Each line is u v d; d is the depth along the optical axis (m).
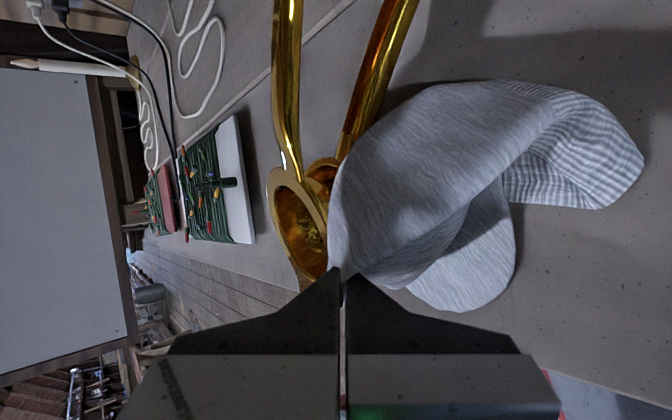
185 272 4.526
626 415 0.517
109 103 1.034
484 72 0.154
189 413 0.058
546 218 0.141
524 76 0.141
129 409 0.059
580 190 0.127
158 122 0.755
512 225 0.149
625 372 0.127
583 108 0.113
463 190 0.119
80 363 5.904
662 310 0.116
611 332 0.129
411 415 0.060
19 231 0.851
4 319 0.828
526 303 0.153
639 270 0.119
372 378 0.064
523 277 0.152
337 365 0.067
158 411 0.058
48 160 0.890
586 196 0.124
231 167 0.383
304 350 0.074
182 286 4.819
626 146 0.114
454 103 0.143
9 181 0.844
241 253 0.440
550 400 0.060
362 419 0.061
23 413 3.937
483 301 0.168
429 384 0.063
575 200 0.131
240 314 2.928
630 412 0.513
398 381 0.063
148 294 6.045
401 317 0.087
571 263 0.136
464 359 0.068
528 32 0.138
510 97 0.127
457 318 0.184
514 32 0.142
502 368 0.066
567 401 0.583
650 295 0.118
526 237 0.149
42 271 0.873
